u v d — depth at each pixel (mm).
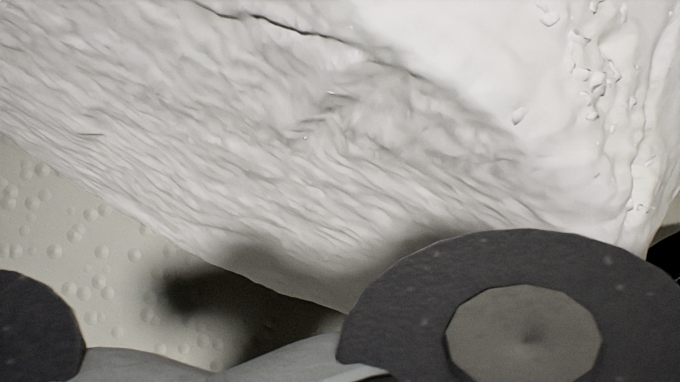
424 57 85
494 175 97
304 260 151
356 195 119
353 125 102
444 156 99
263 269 163
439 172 103
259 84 105
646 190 101
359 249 134
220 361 220
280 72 101
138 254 213
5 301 50
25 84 139
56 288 204
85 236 208
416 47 84
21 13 118
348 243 134
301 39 92
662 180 104
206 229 160
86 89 130
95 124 140
